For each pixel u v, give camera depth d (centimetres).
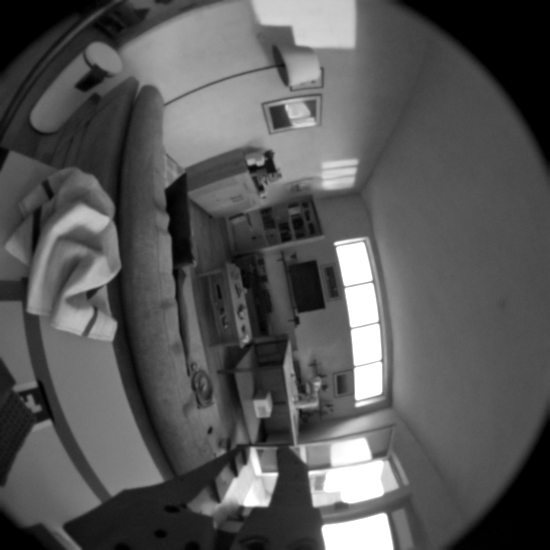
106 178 45.4
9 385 8.9
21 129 32.4
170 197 73.2
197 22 41.5
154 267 47.5
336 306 379.7
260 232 415.8
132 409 42.3
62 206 18.6
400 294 290.9
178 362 51.9
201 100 126.1
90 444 18.0
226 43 67.0
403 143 156.1
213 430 121.7
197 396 113.2
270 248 392.5
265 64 92.0
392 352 344.5
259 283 374.8
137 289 44.4
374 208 319.4
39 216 16.3
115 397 26.5
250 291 379.1
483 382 84.4
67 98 39.5
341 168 270.7
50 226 16.3
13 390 9.8
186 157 206.7
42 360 16.0
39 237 15.8
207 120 154.3
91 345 25.0
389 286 333.3
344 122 164.9
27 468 6.2
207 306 256.2
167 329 50.6
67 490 9.6
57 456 11.8
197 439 50.0
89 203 23.6
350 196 368.8
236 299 240.7
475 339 107.9
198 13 32.7
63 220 17.9
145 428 43.8
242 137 190.2
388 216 274.5
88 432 18.8
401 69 61.9
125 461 22.3
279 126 175.1
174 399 45.8
